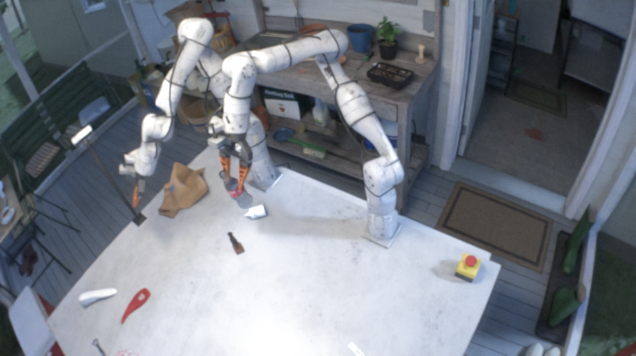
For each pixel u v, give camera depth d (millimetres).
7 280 2129
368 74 1606
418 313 1009
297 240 1257
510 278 1735
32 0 4856
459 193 2190
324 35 962
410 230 1219
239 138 930
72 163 3128
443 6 1545
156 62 3564
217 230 1334
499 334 1534
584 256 1665
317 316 1052
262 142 1301
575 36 3295
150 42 3344
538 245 1826
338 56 1011
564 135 2426
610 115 1319
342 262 1173
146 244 1328
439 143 2241
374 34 1888
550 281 1651
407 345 945
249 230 1315
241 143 934
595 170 1555
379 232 1162
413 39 1768
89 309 1130
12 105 5870
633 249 1635
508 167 2283
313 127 2455
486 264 1077
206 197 1462
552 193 2060
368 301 1064
